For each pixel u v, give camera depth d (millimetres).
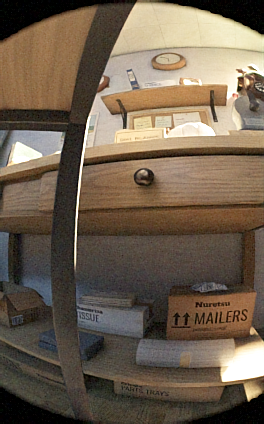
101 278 1017
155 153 370
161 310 913
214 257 902
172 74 1165
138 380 351
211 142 333
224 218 443
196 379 334
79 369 199
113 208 388
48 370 461
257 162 324
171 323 614
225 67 1079
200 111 1046
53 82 196
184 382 327
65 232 233
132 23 956
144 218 453
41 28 102
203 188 342
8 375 410
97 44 123
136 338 635
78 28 114
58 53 147
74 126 259
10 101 215
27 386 383
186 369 393
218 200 331
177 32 1037
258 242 859
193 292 661
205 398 361
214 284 681
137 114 1138
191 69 1139
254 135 319
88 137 1199
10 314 585
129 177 379
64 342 204
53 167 428
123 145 374
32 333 569
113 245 1034
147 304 753
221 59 1102
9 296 597
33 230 842
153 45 1225
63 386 427
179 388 398
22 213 453
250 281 765
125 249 1015
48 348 467
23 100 220
